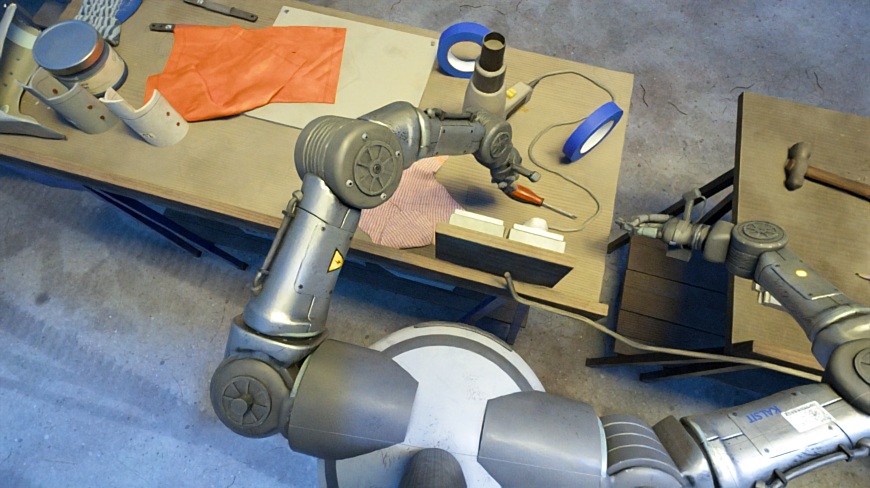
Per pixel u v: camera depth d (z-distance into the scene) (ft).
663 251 4.396
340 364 1.270
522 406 1.242
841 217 2.528
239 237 4.432
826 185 2.598
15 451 4.474
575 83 2.926
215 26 3.026
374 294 5.044
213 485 4.376
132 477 4.397
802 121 2.751
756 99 2.807
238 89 2.843
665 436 1.304
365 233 2.554
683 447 1.222
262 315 1.241
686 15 6.504
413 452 1.164
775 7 6.566
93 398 4.652
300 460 4.456
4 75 2.856
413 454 1.162
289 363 1.261
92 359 4.789
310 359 1.304
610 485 1.172
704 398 4.671
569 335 4.893
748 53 6.265
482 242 1.920
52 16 5.506
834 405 1.199
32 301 5.006
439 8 6.537
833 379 1.232
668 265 4.346
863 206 2.552
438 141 1.550
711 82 6.086
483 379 1.281
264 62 2.923
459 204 2.620
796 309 1.525
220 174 2.683
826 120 2.755
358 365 1.277
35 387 4.687
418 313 4.972
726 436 1.218
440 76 2.942
